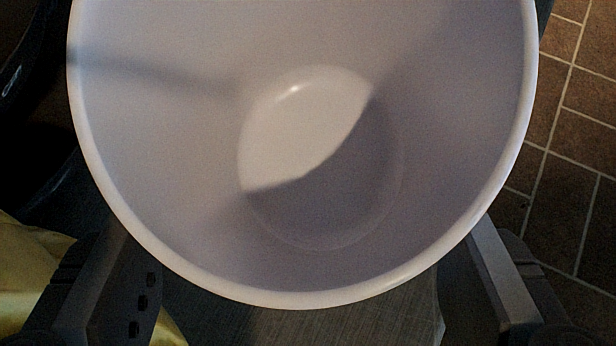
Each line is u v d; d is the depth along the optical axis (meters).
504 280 0.097
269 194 0.197
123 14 0.116
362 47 0.181
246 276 0.104
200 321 0.413
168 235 0.102
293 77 0.202
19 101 0.466
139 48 0.124
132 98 0.121
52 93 0.468
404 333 0.409
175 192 0.128
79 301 0.091
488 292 0.094
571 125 1.544
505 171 0.095
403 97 0.182
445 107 0.147
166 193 0.122
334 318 0.414
